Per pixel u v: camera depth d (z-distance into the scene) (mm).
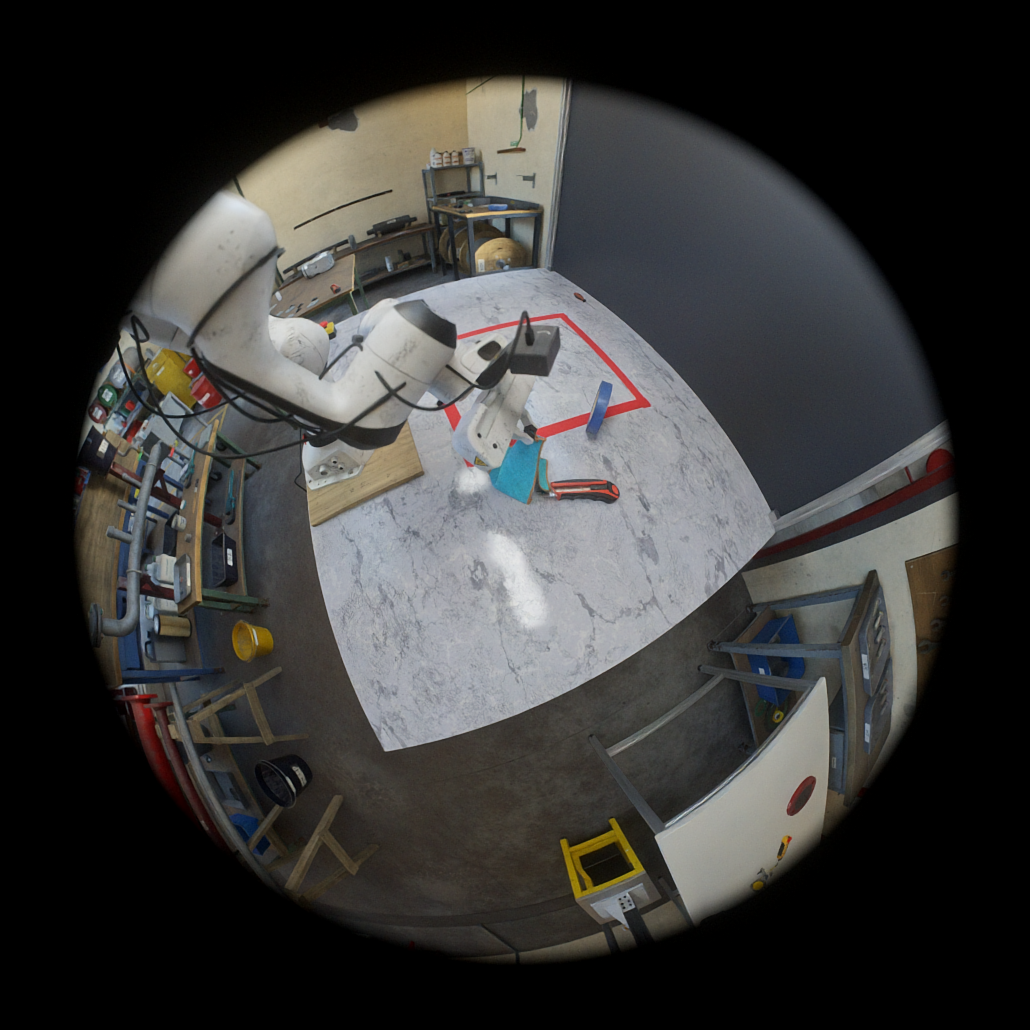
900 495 295
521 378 417
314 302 868
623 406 668
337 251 1660
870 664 264
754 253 253
